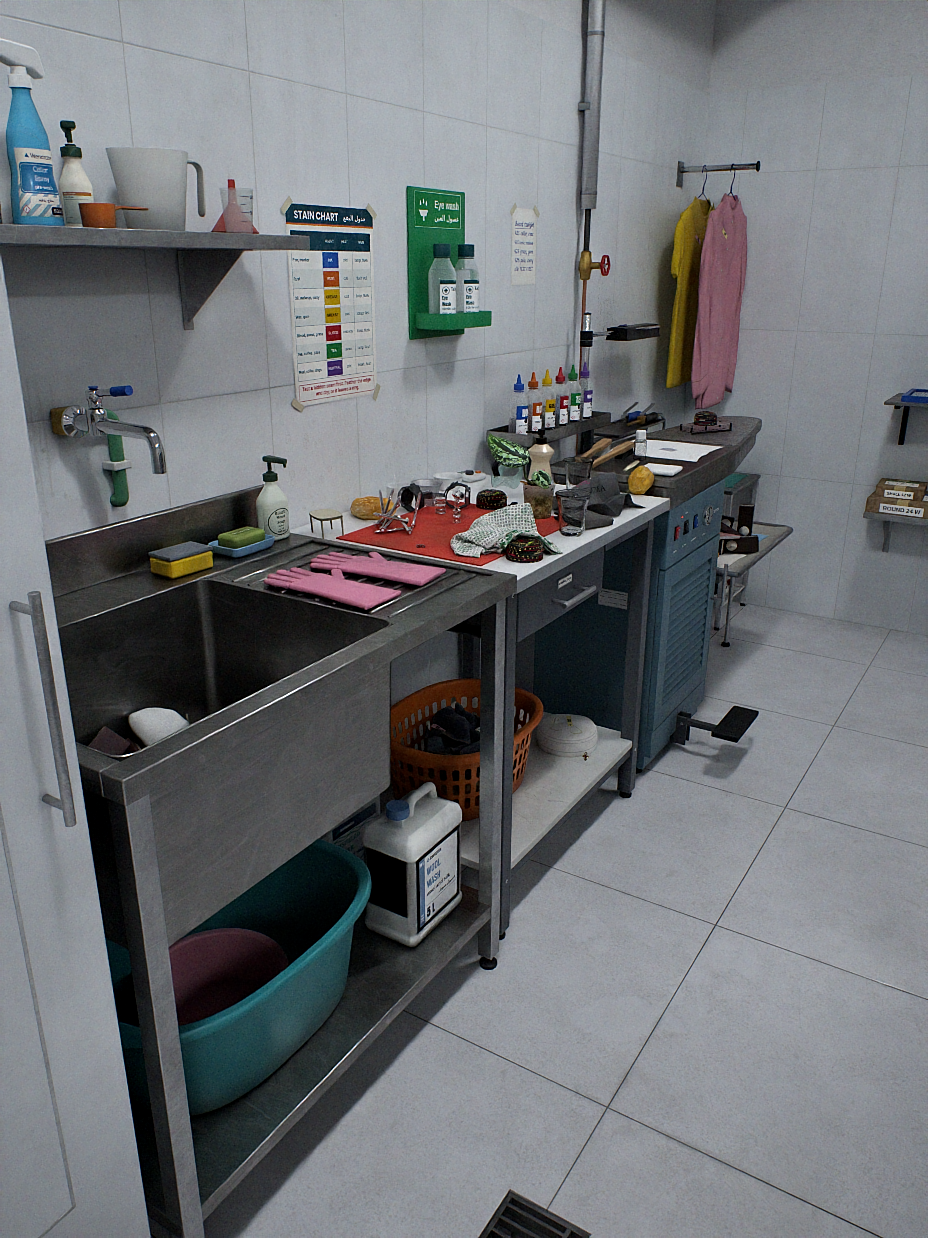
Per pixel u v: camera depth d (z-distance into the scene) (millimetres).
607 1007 2002
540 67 2750
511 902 2332
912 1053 1888
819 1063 1863
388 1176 1630
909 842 2579
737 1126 1726
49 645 1003
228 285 1918
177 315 1825
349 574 1827
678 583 2811
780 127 3762
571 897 2351
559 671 2940
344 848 2014
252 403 2034
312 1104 1592
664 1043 1910
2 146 1483
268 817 1393
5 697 971
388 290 2352
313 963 1620
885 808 2741
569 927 2244
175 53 1714
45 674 957
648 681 2786
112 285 1693
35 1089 1097
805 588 4238
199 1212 1385
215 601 1798
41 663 952
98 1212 1221
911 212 3611
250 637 1773
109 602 1664
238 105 1856
